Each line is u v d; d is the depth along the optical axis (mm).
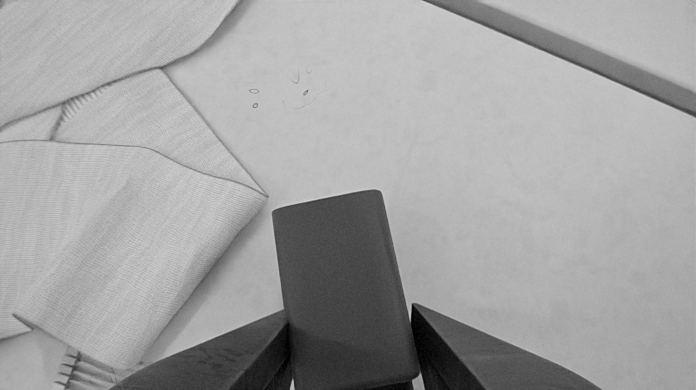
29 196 171
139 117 182
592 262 153
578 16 185
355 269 120
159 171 169
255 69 189
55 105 183
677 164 161
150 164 169
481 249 157
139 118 181
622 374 141
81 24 200
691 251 151
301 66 188
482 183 165
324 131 177
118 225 155
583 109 171
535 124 171
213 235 153
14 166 175
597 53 182
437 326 115
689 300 146
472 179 166
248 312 156
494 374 84
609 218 157
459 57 183
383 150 172
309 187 170
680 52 176
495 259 156
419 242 160
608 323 146
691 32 179
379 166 170
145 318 144
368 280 119
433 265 157
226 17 199
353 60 187
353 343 114
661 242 153
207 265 153
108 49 189
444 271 156
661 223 155
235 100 185
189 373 83
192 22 194
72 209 168
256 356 94
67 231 165
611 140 166
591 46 181
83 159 175
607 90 173
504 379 82
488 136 171
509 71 179
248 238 165
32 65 192
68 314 139
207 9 197
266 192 170
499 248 157
